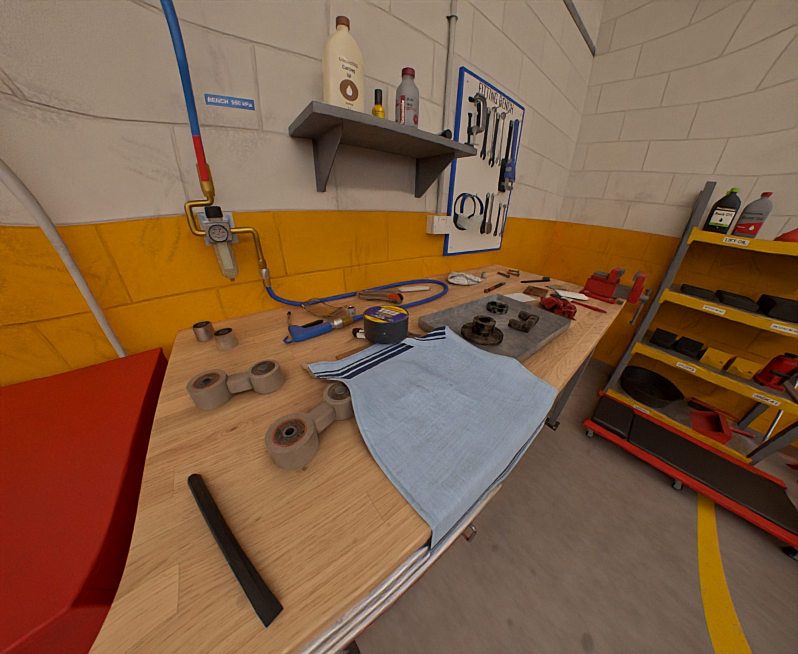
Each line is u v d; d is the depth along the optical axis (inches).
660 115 45.83
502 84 36.57
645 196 53.76
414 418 14.03
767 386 37.32
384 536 8.65
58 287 14.80
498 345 22.39
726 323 46.89
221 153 19.17
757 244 32.59
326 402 13.45
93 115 12.93
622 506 36.82
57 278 14.61
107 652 5.07
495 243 53.47
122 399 13.64
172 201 18.23
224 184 20.35
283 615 6.08
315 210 26.94
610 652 21.03
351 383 14.40
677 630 22.28
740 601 24.35
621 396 58.57
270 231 24.75
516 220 56.83
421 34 25.15
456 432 13.27
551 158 56.43
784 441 34.50
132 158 15.21
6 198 12.07
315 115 16.95
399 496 10.14
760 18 33.18
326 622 6.28
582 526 34.53
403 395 15.37
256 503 9.28
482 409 14.91
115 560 7.28
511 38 33.45
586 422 50.56
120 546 7.70
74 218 14.18
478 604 26.16
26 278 13.55
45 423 11.02
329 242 29.65
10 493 8.07
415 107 23.84
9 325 13.77
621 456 46.25
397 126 20.89
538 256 74.32
